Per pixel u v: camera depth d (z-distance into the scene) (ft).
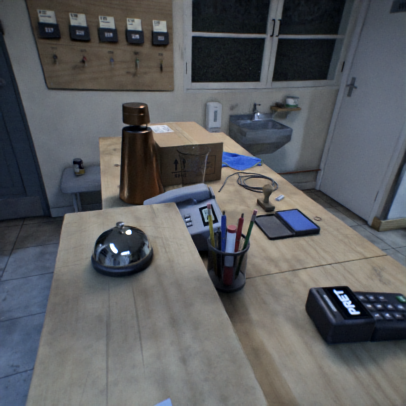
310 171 10.245
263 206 2.995
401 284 2.161
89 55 7.011
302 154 9.975
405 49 7.370
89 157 8.069
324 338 1.715
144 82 7.565
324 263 2.315
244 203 3.117
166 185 3.416
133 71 7.391
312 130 9.659
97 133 7.850
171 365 1.019
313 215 2.947
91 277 1.365
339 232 2.700
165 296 1.275
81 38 6.743
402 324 1.736
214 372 1.003
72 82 7.153
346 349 1.693
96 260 1.363
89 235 1.646
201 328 1.144
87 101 7.457
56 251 7.201
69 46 6.843
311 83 9.005
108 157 4.158
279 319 1.838
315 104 9.265
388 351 1.702
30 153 7.659
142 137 2.775
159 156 3.278
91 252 1.519
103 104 7.582
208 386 0.965
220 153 3.473
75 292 1.287
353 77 8.782
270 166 9.834
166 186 3.415
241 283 2.023
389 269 2.293
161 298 1.265
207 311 1.213
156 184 3.006
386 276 2.224
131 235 1.387
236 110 8.624
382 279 2.194
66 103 7.358
